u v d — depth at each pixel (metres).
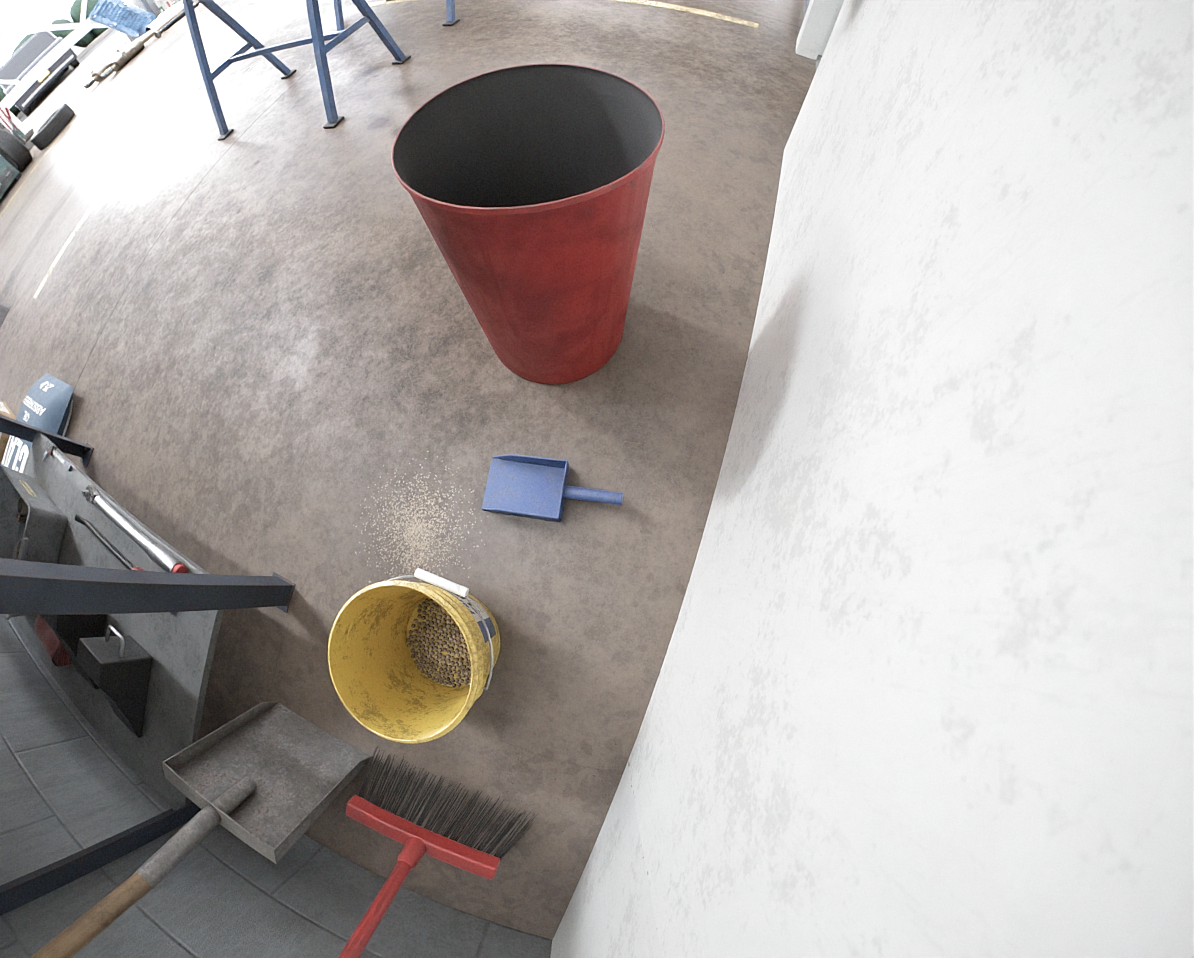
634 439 0.851
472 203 0.645
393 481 0.829
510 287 0.534
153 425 0.862
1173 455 0.068
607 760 0.712
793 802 0.220
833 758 0.206
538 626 0.770
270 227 1.010
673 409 0.865
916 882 0.106
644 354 0.893
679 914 0.267
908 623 0.193
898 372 0.275
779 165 1.053
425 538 0.804
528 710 0.733
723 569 0.595
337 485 0.827
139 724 0.497
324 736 0.693
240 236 1.009
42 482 0.618
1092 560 0.095
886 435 0.275
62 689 0.503
